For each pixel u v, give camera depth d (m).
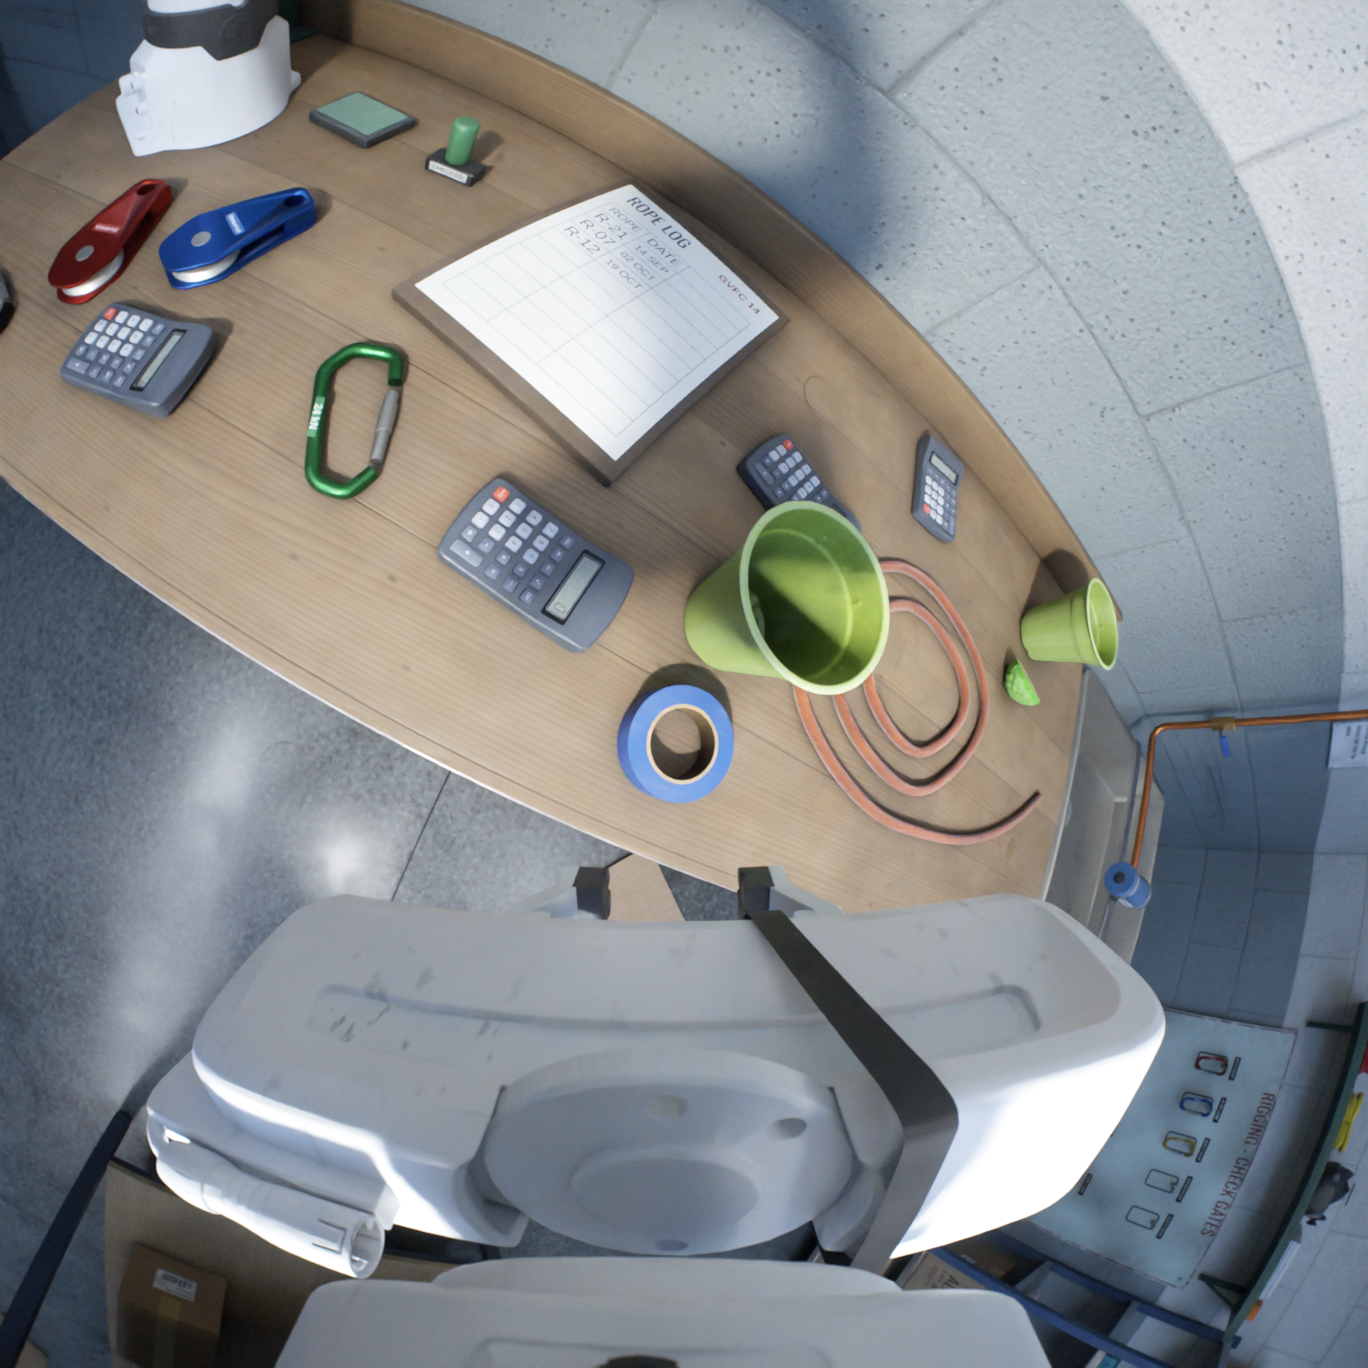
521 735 0.333
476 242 0.326
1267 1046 0.803
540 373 0.345
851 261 0.453
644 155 0.390
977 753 0.562
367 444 0.297
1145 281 0.306
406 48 0.278
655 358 0.392
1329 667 0.502
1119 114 0.187
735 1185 0.059
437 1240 0.860
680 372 0.402
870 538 0.503
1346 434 0.262
